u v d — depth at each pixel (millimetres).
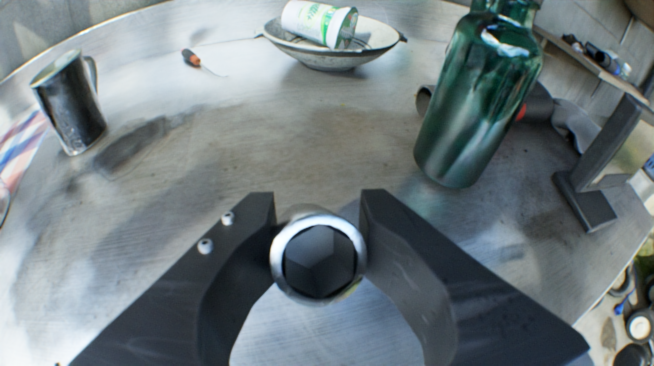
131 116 261
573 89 829
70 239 154
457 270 63
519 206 239
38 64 234
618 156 171
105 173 203
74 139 198
